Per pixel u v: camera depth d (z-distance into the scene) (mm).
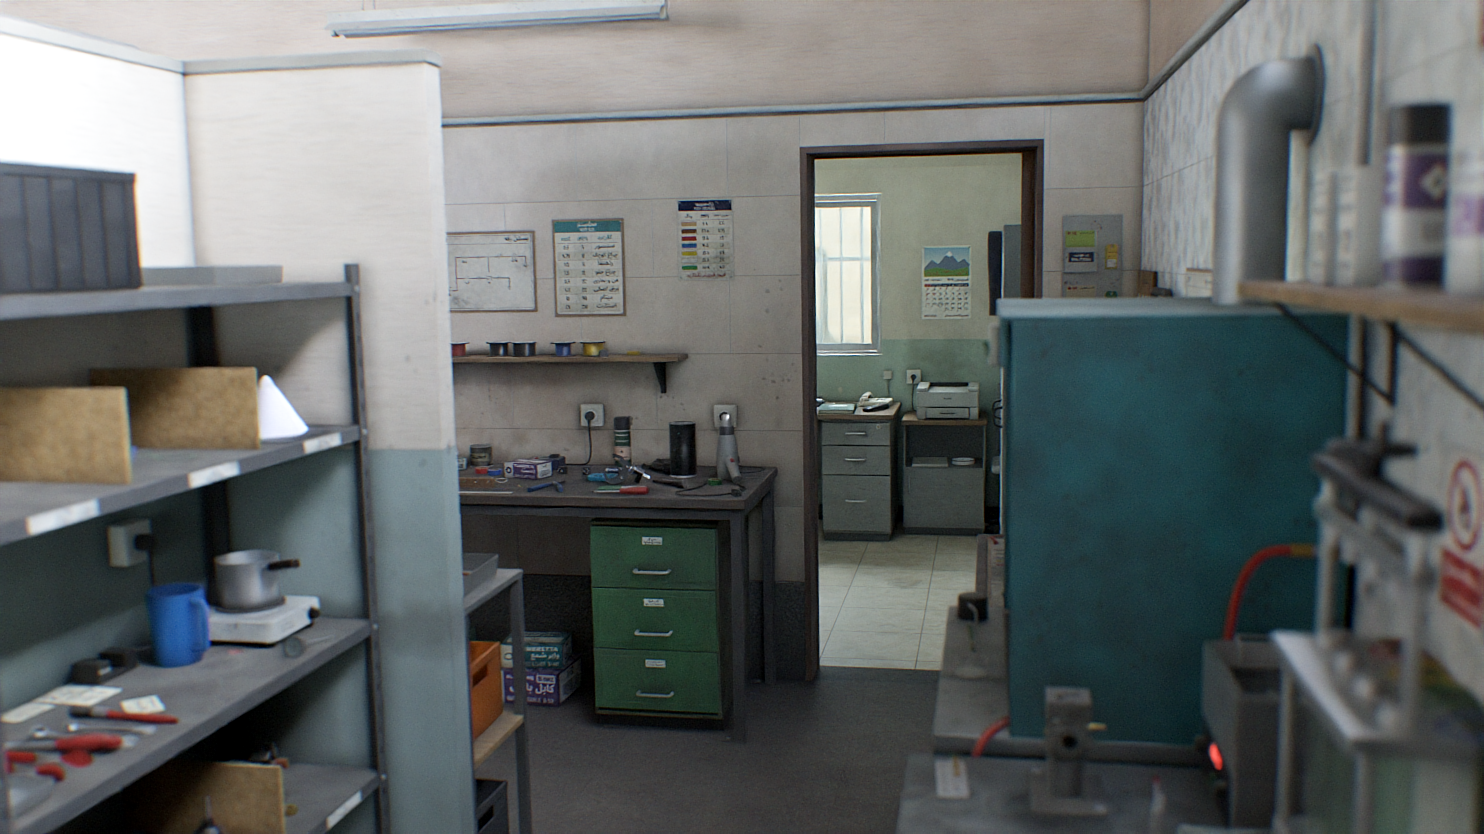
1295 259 2361
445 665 3001
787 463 5085
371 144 2876
